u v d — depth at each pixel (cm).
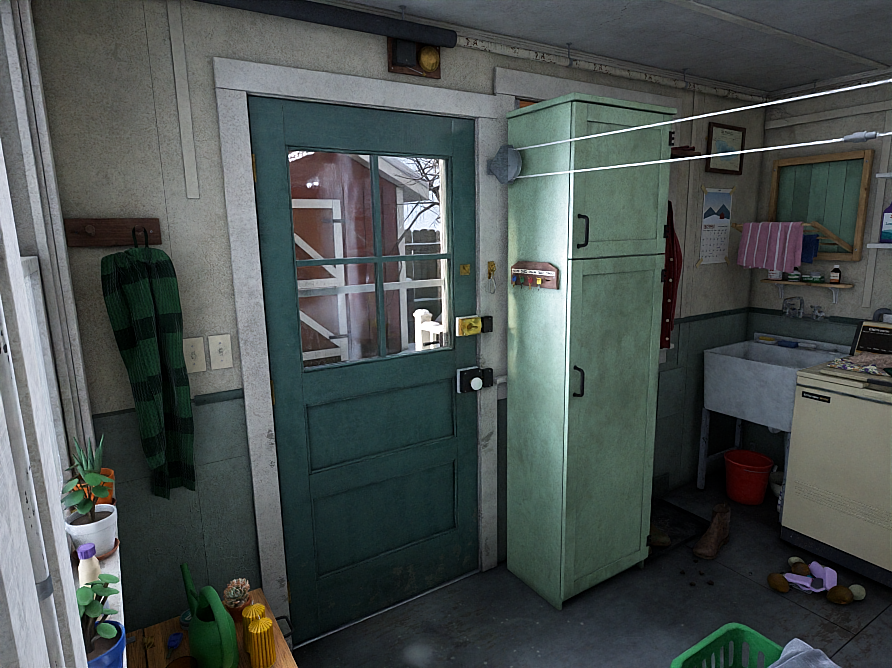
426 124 212.2
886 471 235.1
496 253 236.8
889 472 234.2
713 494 331.8
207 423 185.2
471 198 228.3
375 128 201.5
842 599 231.7
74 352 137.3
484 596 243.7
